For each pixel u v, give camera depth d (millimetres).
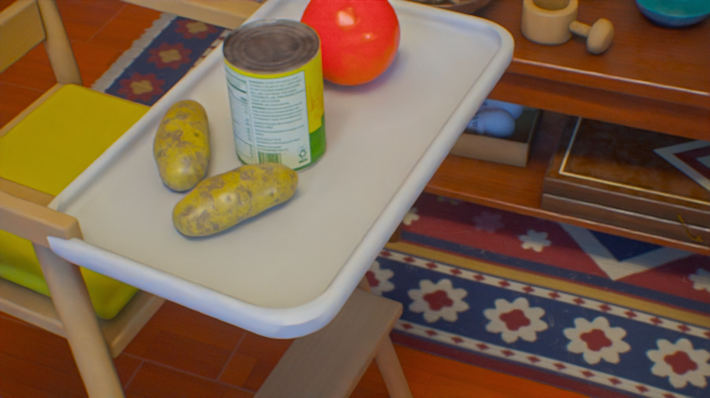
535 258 1748
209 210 750
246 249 757
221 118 880
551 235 1789
